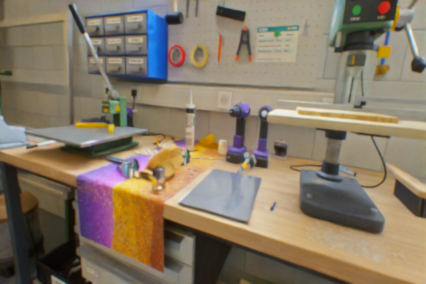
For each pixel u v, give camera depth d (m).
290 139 1.131
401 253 0.451
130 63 1.227
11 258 1.459
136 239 0.650
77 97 1.763
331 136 0.715
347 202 0.580
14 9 1.923
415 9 0.858
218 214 0.542
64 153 0.943
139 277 0.735
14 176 1.089
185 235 0.652
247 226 0.507
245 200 0.611
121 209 0.654
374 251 0.451
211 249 0.827
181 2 1.237
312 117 0.497
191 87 1.263
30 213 1.522
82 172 0.753
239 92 1.150
